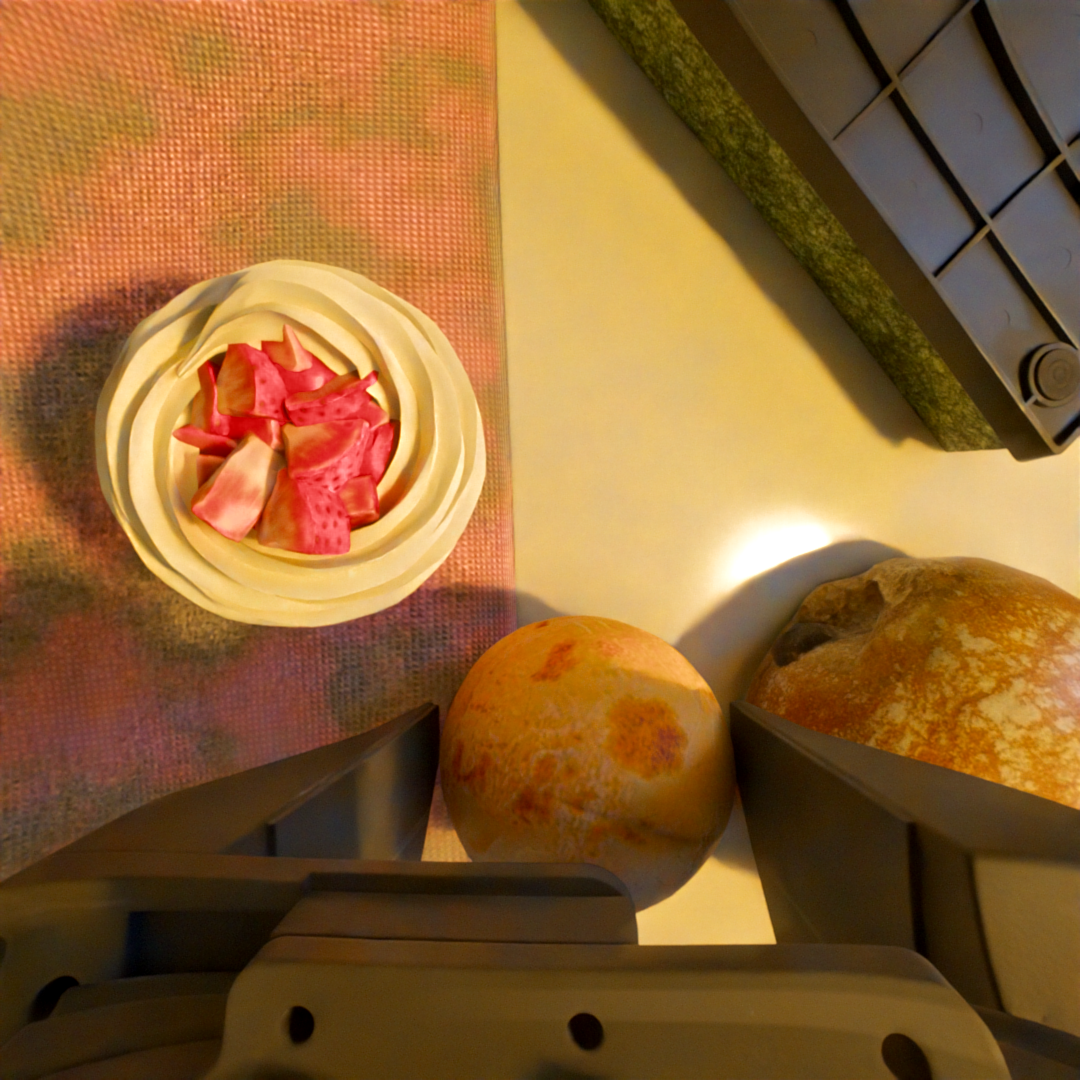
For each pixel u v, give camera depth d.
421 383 0.108
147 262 0.139
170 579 0.111
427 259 0.152
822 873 0.088
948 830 0.063
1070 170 0.147
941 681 0.134
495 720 0.117
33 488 0.137
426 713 0.130
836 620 0.165
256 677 0.149
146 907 0.057
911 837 0.067
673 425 0.169
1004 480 0.191
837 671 0.148
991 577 0.150
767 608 0.177
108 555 0.141
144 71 0.137
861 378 0.179
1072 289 0.152
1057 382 0.150
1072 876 0.058
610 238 0.162
